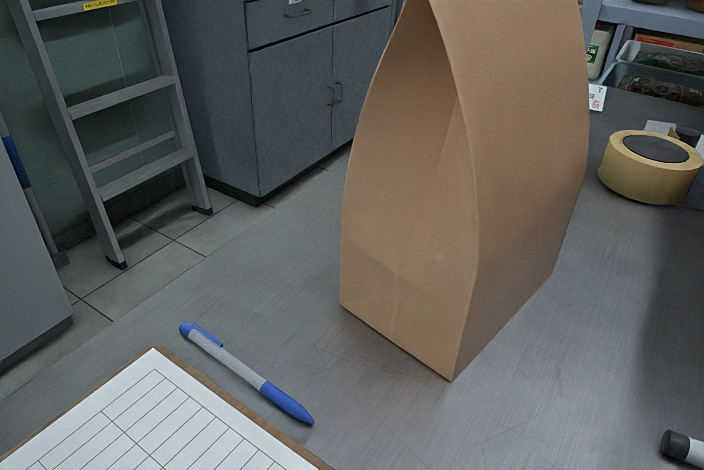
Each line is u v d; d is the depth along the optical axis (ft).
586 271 1.593
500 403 1.181
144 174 5.558
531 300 1.475
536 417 1.152
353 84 7.470
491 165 0.950
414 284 1.152
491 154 0.945
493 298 1.188
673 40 9.330
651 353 1.319
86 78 5.384
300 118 6.627
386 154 1.108
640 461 1.067
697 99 4.492
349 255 1.295
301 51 6.131
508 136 0.985
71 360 1.240
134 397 1.145
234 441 1.066
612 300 1.485
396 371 1.250
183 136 6.021
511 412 1.162
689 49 9.259
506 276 1.191
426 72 1.002
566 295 1.497
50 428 1.071
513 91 0.986
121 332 1.322
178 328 1.341
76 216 5.893
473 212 0.958
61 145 5.416
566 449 1.088
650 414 1.164
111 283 5.497
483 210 0.954
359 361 1.272
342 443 1.086
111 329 1.329
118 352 1.267
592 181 2.075
